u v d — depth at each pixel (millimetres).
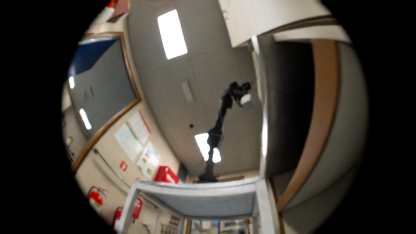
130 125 1265
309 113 307
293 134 347
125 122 1181
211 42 1329
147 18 1081
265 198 225
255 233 346
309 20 107
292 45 218
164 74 1535
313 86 264
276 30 263
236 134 1987
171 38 1275
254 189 261
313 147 137
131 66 1354
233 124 1894
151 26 1163
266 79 265
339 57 56
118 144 987
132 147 1207
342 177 235
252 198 345
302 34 114
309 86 266
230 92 691
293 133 345
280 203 281
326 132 103
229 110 1781
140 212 843
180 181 1923
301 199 246
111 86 1586
